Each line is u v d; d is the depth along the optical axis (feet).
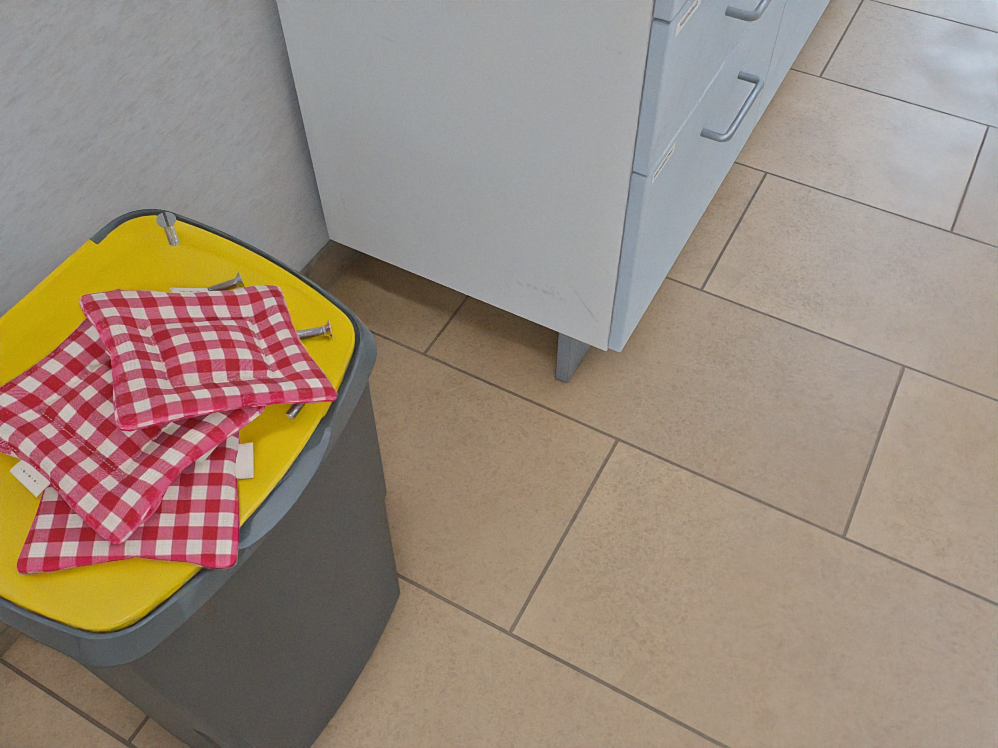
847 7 5.914
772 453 3.857
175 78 3.058
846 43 5.669
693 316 4.323
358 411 2.430
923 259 4.538
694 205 3.962
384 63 3.209
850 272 4.488
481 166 3.345
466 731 3.177
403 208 3.754
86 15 2.652
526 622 3.415
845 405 4.004
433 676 3.294
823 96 5.346
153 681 2.063
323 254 4.276
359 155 3.647
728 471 3.805
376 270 4.522
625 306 3.520
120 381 1.890
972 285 4.429
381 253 4.069
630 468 3.818
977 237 4.629
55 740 3.170
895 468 3.808
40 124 2.655
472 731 3.177
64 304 2.230
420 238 3.846
